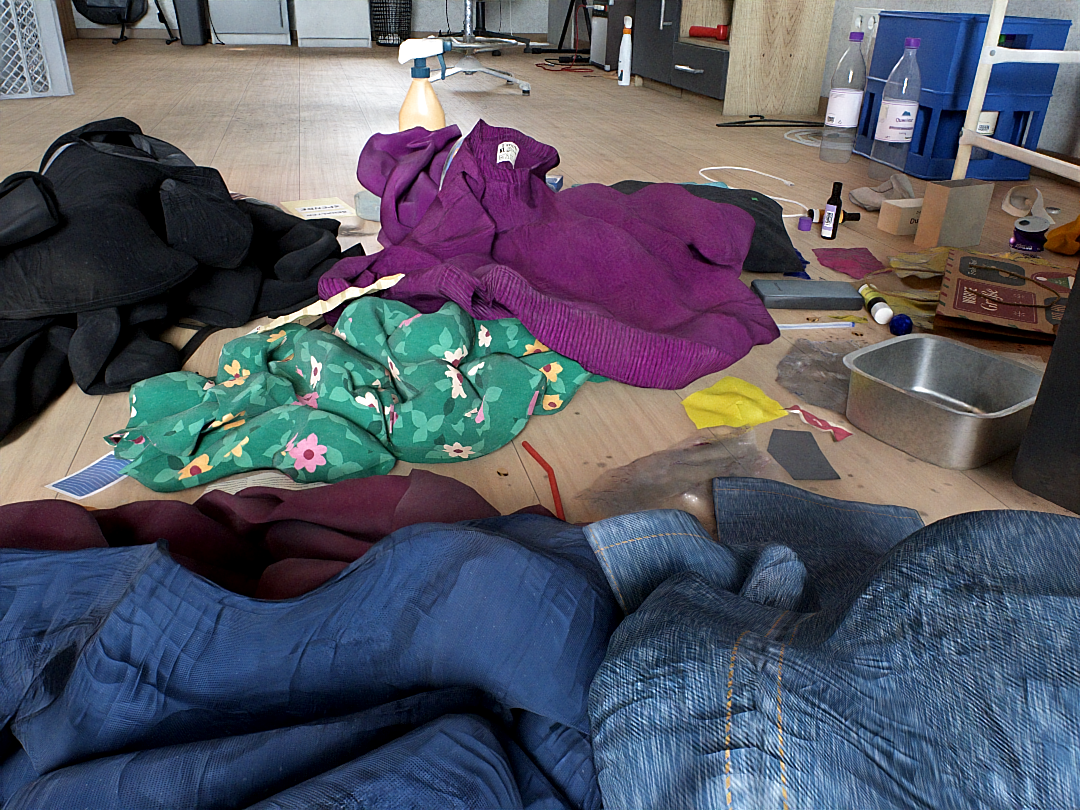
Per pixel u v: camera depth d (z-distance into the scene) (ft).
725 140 7.749
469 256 3.447
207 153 6.571
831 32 9.198
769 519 2.140
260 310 3.414
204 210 3.027
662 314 3.440
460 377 2.617
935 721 0.892
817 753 0.748
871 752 0.801
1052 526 1.031
